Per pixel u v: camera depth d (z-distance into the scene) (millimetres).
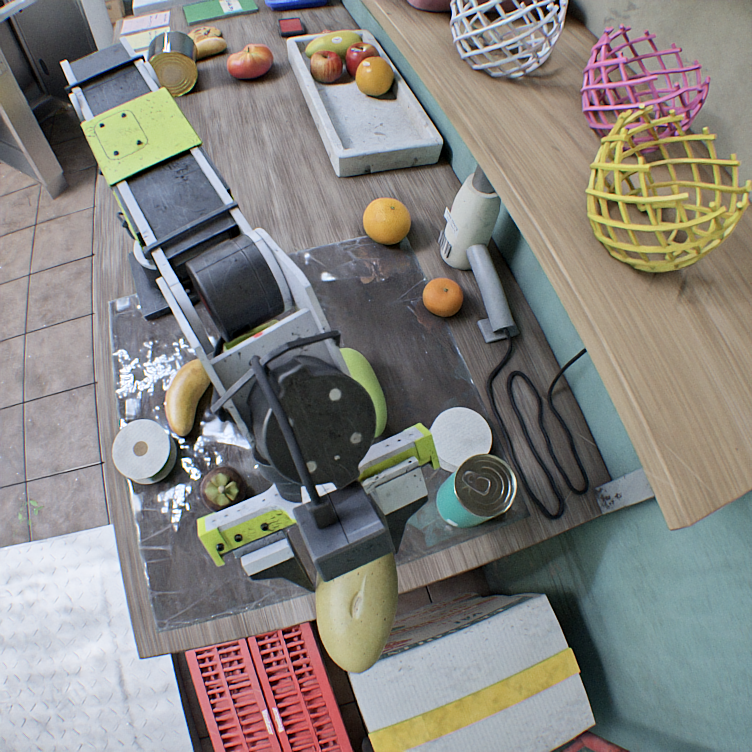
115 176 282
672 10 339
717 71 324
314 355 274
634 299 275
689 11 323
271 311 285
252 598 560
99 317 720
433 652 692
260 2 1226
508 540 611
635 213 310
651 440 236
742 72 301
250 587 566
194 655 1142
